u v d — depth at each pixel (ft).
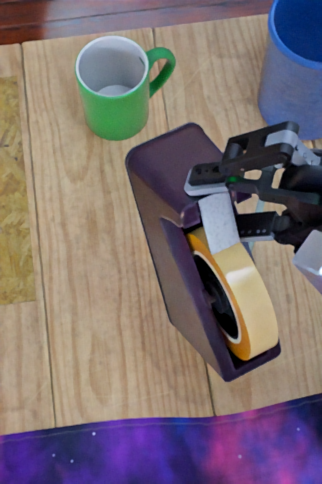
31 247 3.197
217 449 2.913
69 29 6.561
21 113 3.424
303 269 1.790
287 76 3.036
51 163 3.338
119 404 2.980
